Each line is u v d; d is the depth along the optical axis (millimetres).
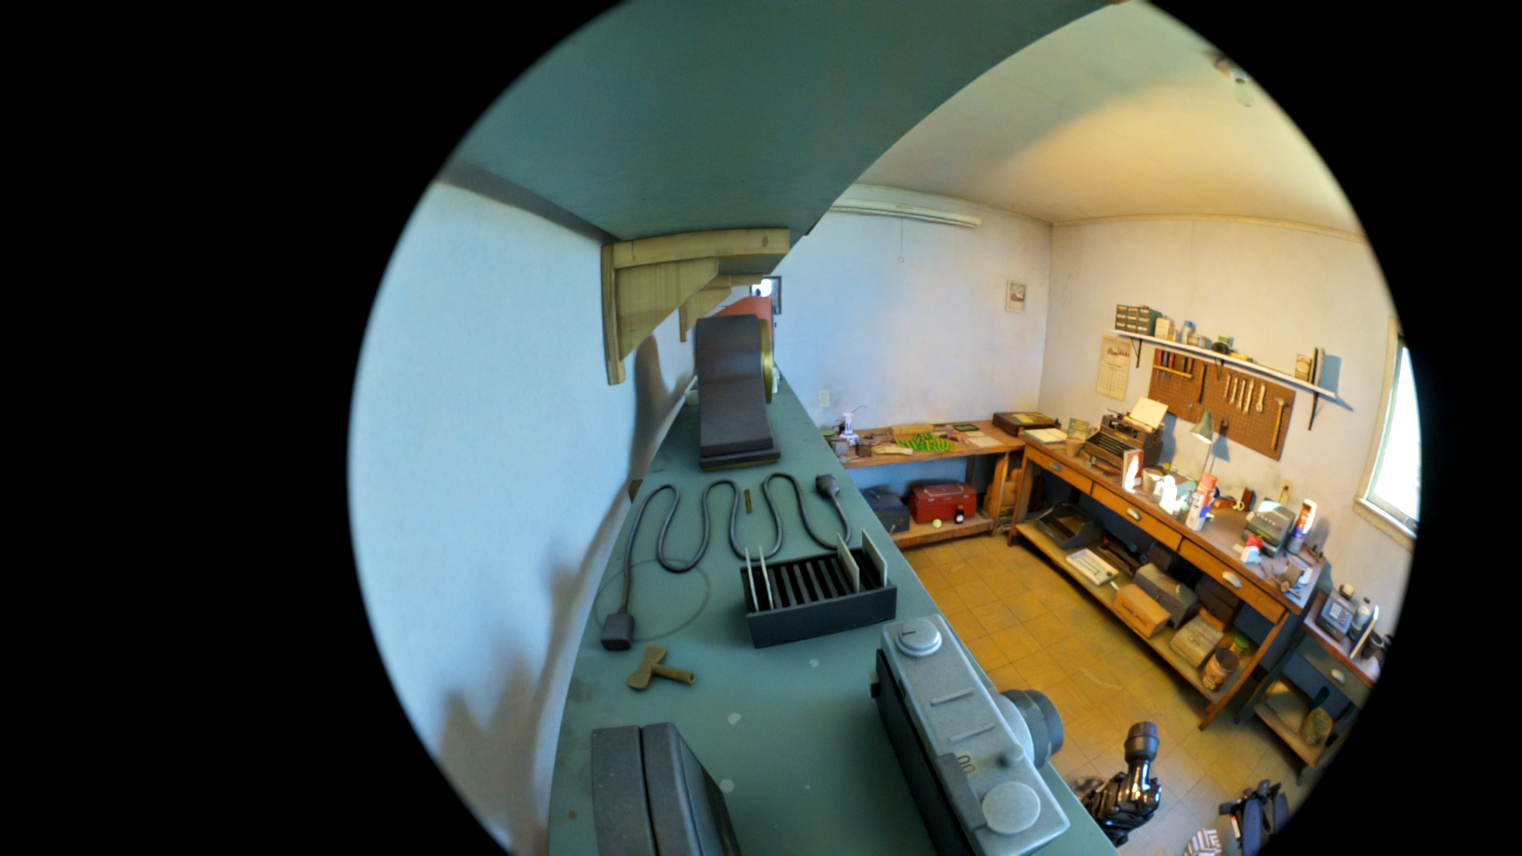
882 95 135
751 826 137
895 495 2801
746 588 278
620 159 160
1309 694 944
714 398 590
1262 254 1155
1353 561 849
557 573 268
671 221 350
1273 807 538
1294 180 576
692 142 166
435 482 119
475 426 164
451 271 112
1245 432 1505
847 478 537
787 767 175
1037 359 3083
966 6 62
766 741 190
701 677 228
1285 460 1285
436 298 104
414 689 62
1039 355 3075
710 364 587
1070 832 129
